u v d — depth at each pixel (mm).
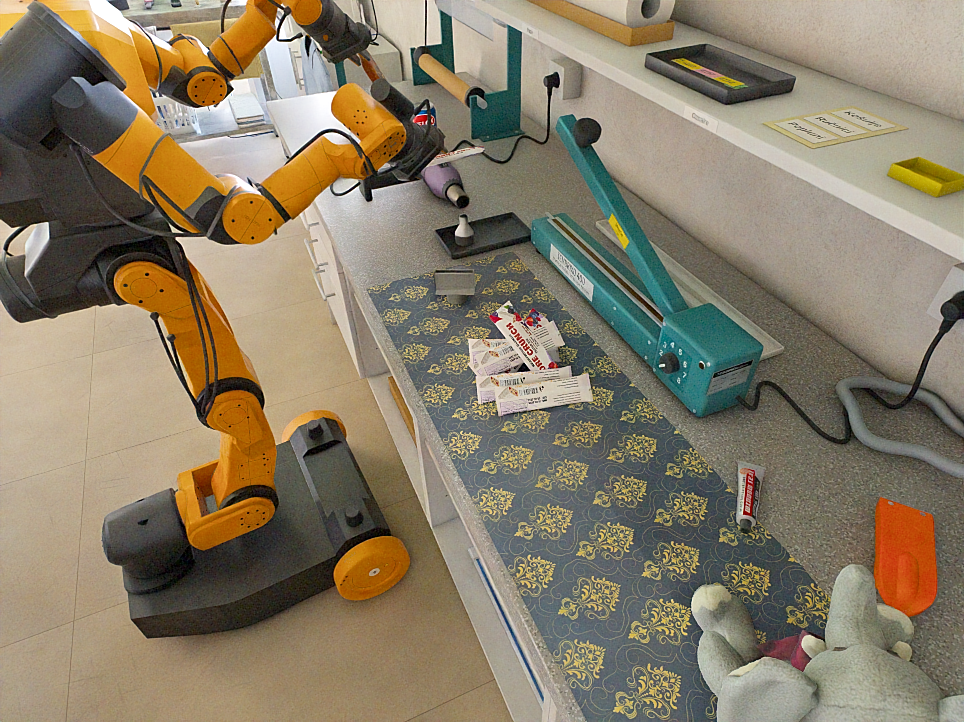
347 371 2371
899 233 905
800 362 1006
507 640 1419
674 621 688
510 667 1374
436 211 1417
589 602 707
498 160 1603
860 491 815
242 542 1624
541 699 1320
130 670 1554
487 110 1690
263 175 3696
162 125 3540
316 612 1653
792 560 741
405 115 1053
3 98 709
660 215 1381
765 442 881
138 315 2667
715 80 922
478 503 810
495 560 749
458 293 1126
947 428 895
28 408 2255
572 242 1176
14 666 1570
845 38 899
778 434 892
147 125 814
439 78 1849
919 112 814
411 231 1351
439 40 2375
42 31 711
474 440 893
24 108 723
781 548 754
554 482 833
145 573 1516
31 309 1056
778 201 1090
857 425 874
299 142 1734
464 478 841
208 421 1322
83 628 1637
